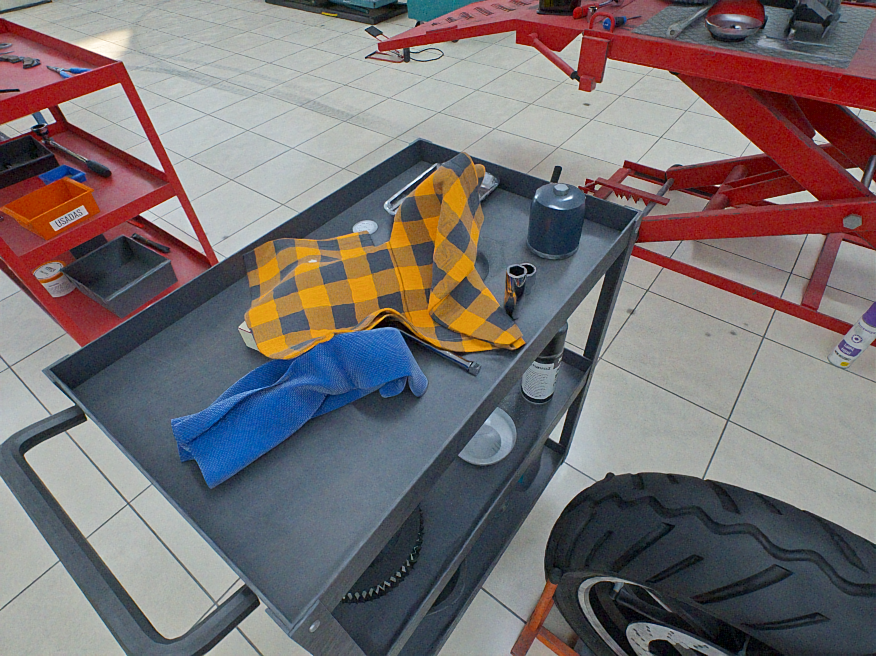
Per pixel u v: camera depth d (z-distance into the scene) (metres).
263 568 0.420
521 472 0.822
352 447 0.497
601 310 0.855
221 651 1.080
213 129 2.908
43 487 0.442
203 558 1.218
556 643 1.012
